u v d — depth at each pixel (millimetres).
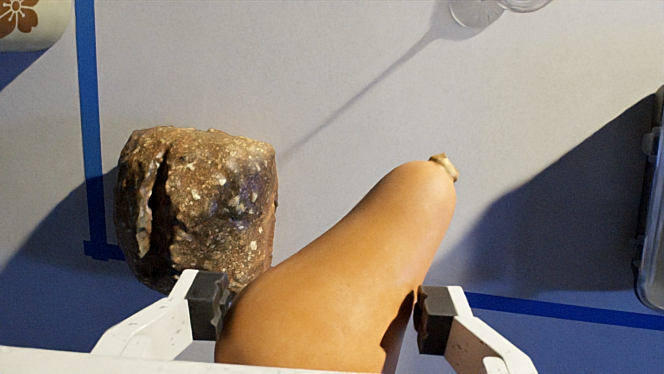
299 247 418
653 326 423
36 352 95
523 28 339
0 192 420
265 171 348
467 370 126
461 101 362
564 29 337
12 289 460
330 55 356
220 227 330
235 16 351
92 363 93
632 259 390
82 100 383
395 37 348
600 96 353
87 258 439
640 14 330
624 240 394
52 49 369
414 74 357
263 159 347
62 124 392
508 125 366
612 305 418
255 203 343
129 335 111
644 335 427
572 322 427
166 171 325
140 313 120
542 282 414
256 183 342
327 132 378
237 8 349
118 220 342
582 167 374
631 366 441
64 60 372
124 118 386
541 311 425
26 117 392
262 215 351
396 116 370
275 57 360
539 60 347
